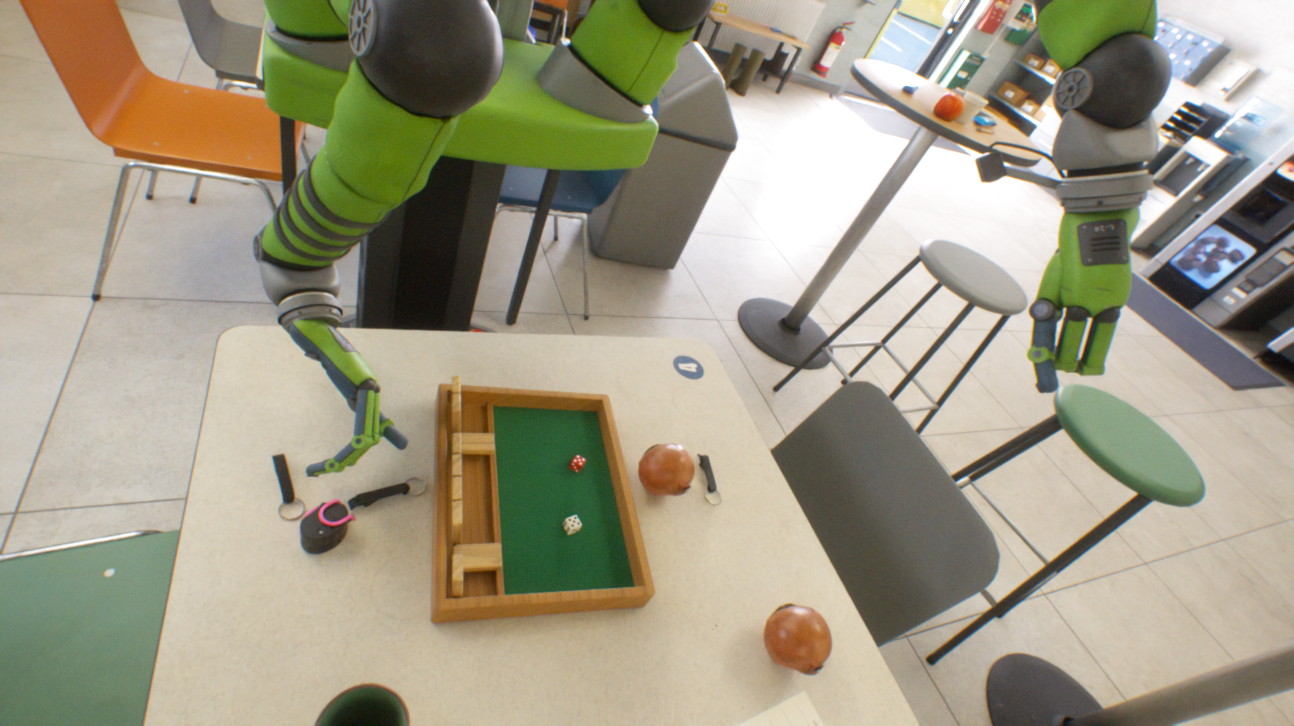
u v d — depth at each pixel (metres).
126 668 0.726
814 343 2.573
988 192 5.440
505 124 0.790
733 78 5.328
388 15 0.393
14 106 2.011
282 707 0.516
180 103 1.589
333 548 0.624
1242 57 5.220
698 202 2.399
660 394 0.960
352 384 0.650
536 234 1.799
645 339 1.048
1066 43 0.490
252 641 0.543
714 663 0.672
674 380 0.996
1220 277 4.674
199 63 2.585
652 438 0.885
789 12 5.299
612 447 0.806
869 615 1.003
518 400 0.823
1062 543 2.201
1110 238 0.506
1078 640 1.883
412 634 0.591
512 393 0.810
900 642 1.657
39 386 1.376
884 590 0.989
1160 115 5.730
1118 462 1.262
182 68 2.515
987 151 1.698
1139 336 4.049
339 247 0.612
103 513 1.235
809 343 2.557
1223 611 2.229
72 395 1.387
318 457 0.691
